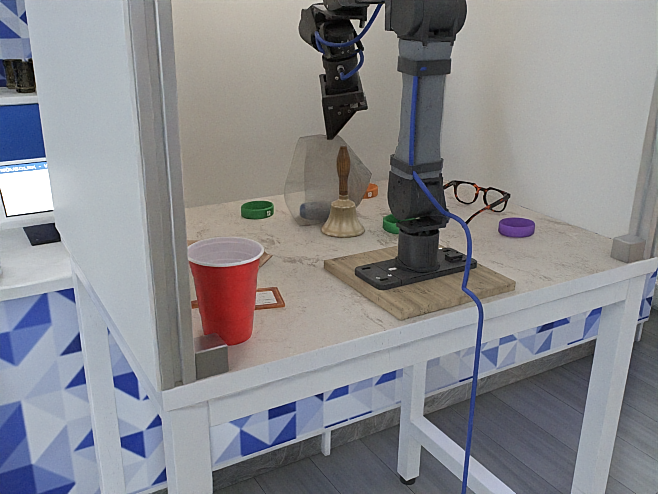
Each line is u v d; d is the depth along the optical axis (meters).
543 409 2.291
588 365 2.568
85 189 0.924
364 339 0.881
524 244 1.210
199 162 1.368
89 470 1.629
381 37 1.491
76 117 0.893
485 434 2.157
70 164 0.998
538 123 1.349
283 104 1.422
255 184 1.447
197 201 1.392
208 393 0.784
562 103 1.289
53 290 1.401
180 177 0.686
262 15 1.339
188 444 0.805
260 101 1.393
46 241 1.579
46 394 1.515
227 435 1.809
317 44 1.156
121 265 0.801
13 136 2.742
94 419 1.367
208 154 1.372
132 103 0.639
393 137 1.591
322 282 1.040
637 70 1.142
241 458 1.858
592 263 1.129
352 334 0.883
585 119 1.250
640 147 1.161
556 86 1.295
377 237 1.234
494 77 1.432
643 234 1.139
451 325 0.956
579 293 1.100
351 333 0.886
